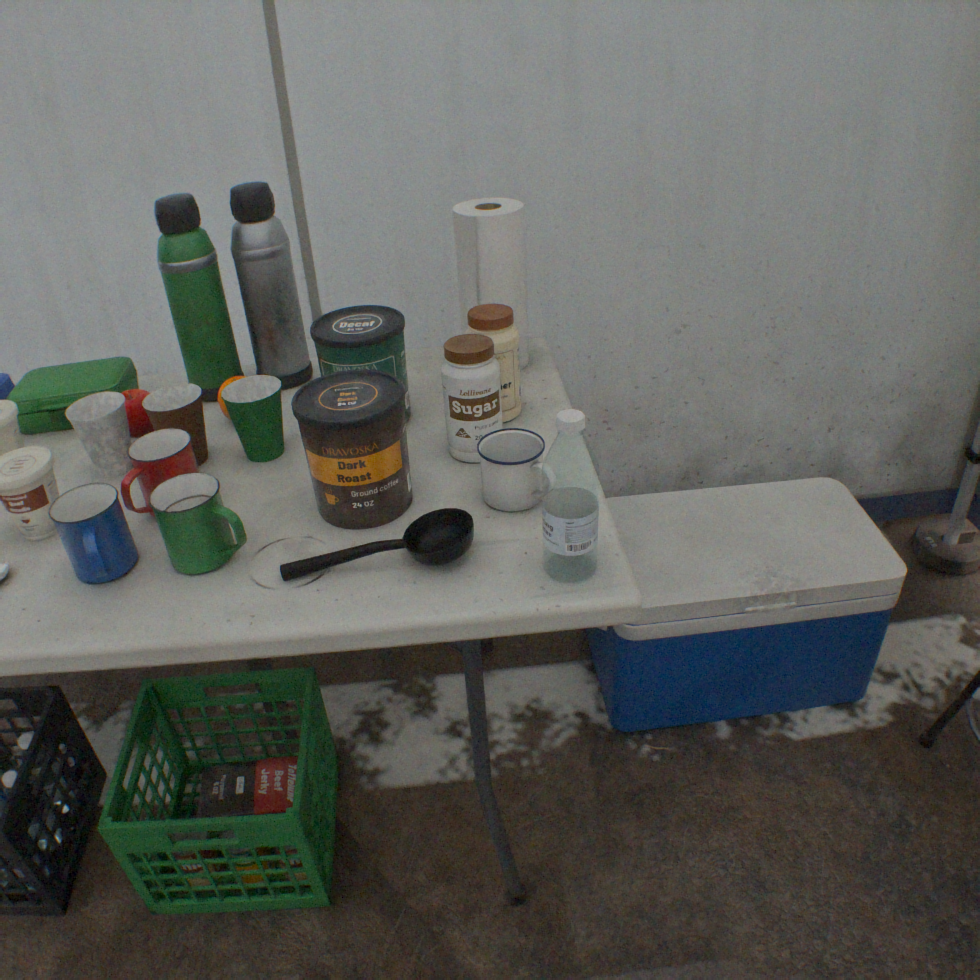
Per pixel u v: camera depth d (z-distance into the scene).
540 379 1.388
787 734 1.622
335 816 1.534
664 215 1.532
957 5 1.322
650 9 1.320
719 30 1.345
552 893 1.377
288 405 1.368
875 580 1.472
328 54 1.332
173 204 1.219
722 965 1.239
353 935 1.331
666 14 1.325
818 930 1.269
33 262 1.485
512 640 1.913
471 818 1.518
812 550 1.538
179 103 1.355
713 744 1.620
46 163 1.383
